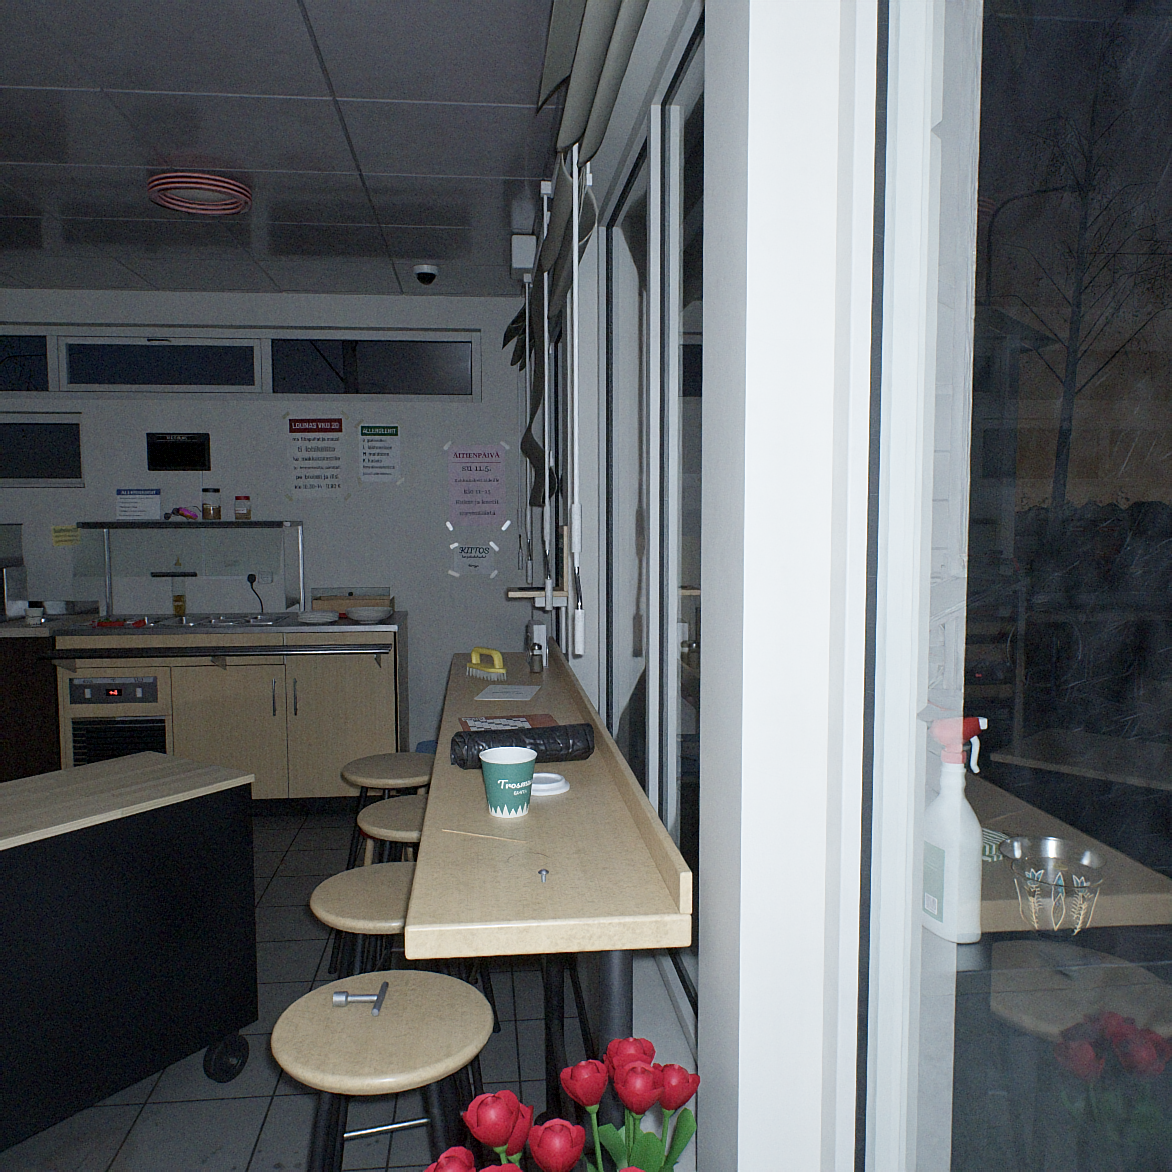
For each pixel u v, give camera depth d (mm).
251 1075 2523
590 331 3022
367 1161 2188
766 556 1032
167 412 5068
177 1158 2200
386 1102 2406
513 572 5307
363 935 1918
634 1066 956
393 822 2444
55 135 2939
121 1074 2206
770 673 1042
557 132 2928
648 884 1253
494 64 2481
